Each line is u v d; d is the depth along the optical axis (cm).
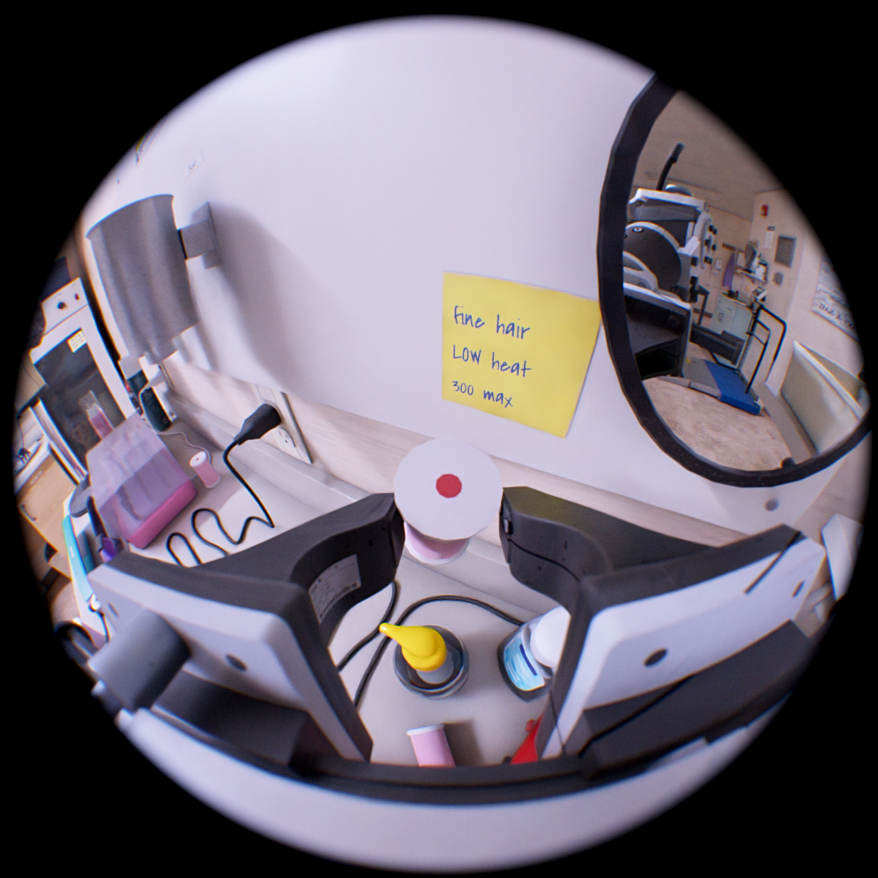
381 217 12.5
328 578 6.5
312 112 9.2
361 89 7.8
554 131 7.1
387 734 21.8
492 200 10.1
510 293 12.4
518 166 8.7
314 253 15.6
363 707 24.0
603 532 5.9
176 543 38.6
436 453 9.3
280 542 6.3
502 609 31.9
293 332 21.2
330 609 6.5
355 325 17.9
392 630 16.7
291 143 10.9
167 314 16.3
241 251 18.1
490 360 15.1
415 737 19.8
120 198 21.2
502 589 30.7
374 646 29.2
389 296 15.5
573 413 14.6
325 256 15.5
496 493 8.9
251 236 16.7
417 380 18.4
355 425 27.6
